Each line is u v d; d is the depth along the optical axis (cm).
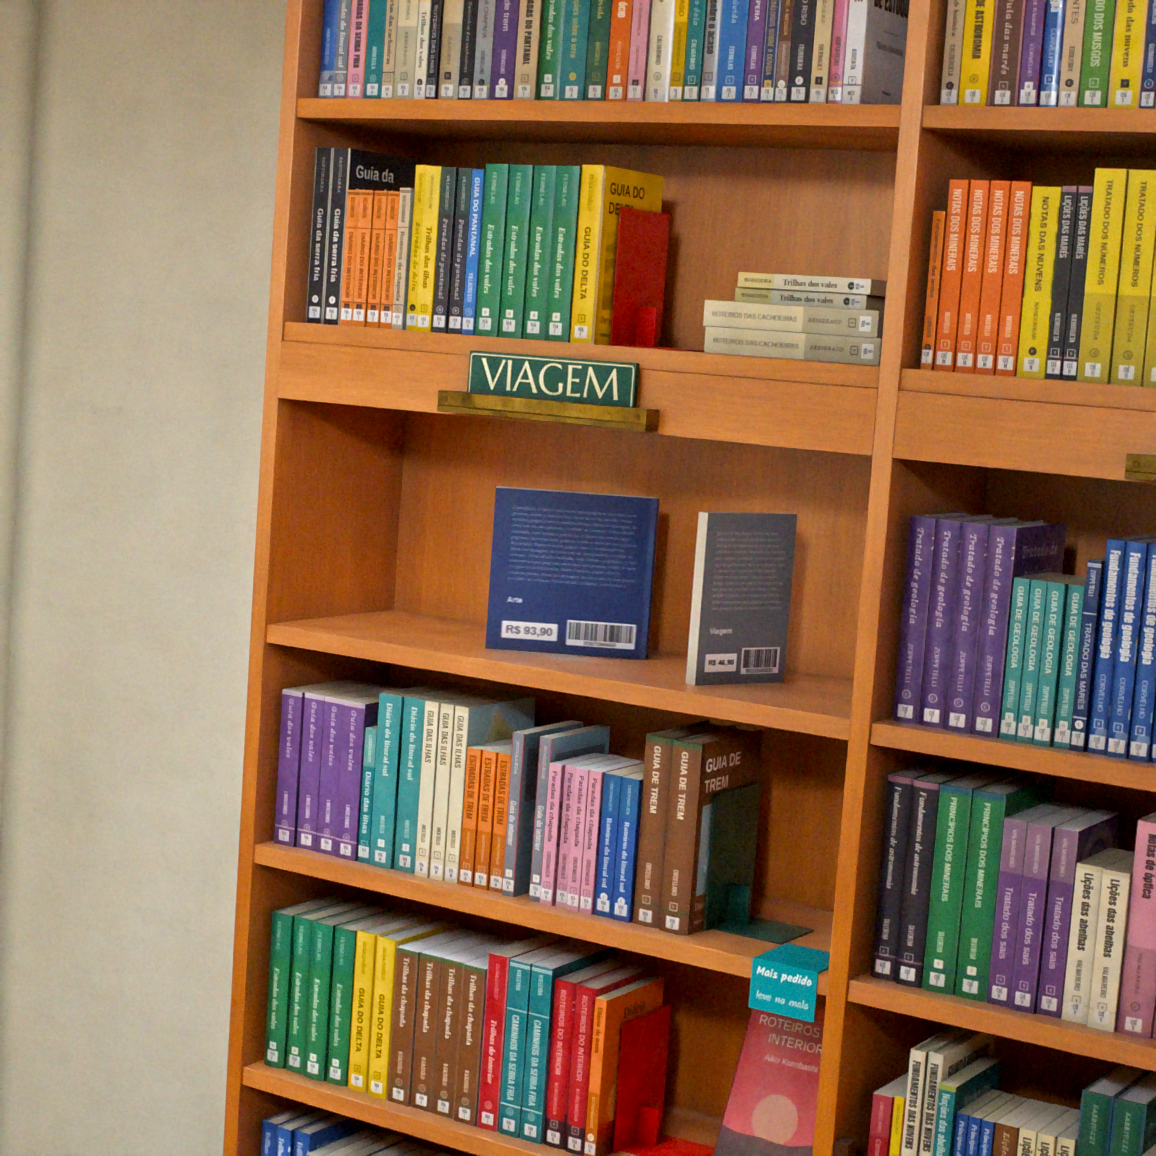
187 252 349.2
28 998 376.0
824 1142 266.4
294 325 301.5
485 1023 295.0
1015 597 254.4
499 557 296.4
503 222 287.3
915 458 255.8
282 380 302.5
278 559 307.2
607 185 279.9
